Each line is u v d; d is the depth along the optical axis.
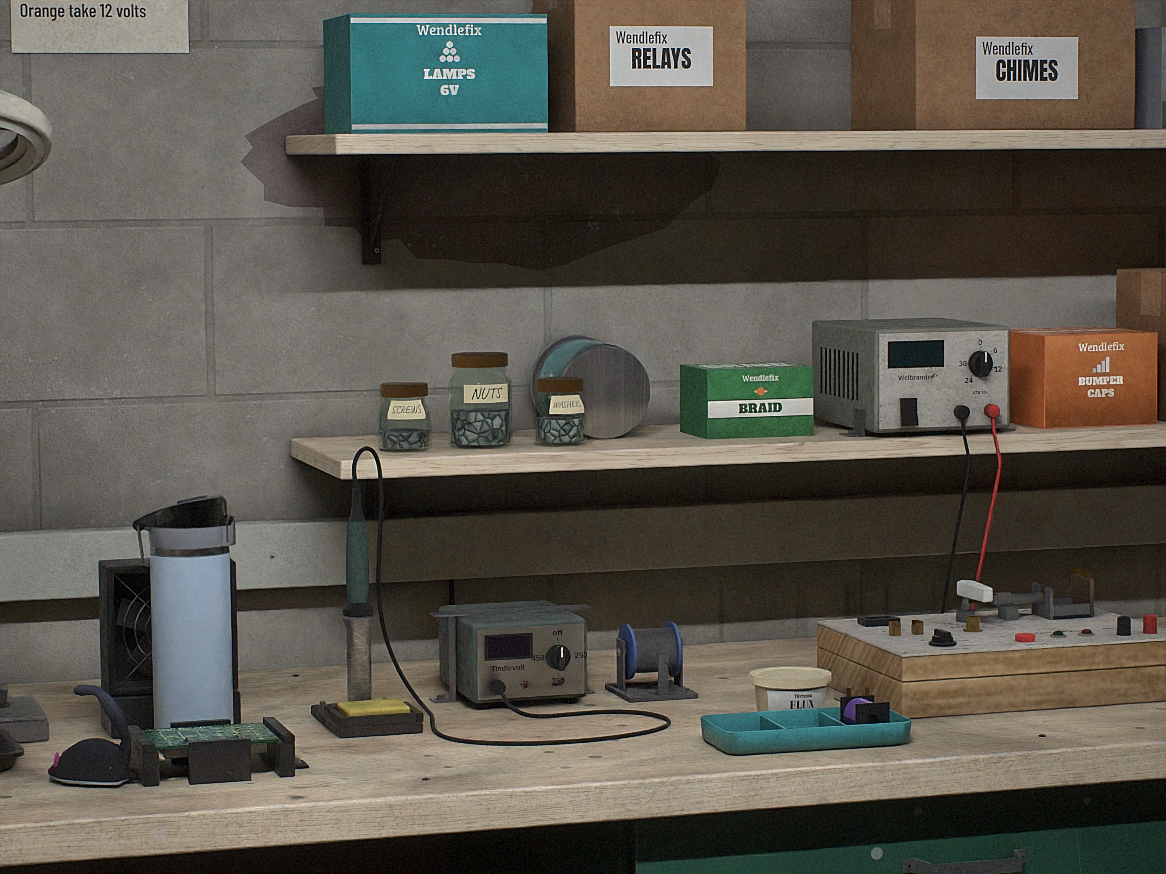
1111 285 3.818
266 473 3.520
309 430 3.531
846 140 3.407
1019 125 3.495
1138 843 3.109
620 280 3.627
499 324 3.587
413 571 3.541
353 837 2.825
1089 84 3.518
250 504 3.518
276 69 3.482
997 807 3.058
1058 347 3.560
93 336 3.447
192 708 3.027
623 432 3.485
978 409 3.491
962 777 3.005
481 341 3.583
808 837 2.999
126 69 3.432
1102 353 3.579
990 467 3.791
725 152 3.652
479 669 3.255
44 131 2.836
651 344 3.645
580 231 3.606
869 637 3.298
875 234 3.718
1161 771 3.070
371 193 3.514
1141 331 3.618
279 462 3.524
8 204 3.406
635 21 3.354
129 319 3.458
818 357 3.616
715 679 3.446
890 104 3.521
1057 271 3.795
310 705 3.304
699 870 2.968
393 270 3.544
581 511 3.596
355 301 3.534
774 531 3.670
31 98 3.403
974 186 3.751
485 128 3.317
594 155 3.603
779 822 2.989
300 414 3.526
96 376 3.452
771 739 3.014
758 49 3.652
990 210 3.760
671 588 3.680
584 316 3.617
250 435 3.511
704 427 3.473
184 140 3.458
